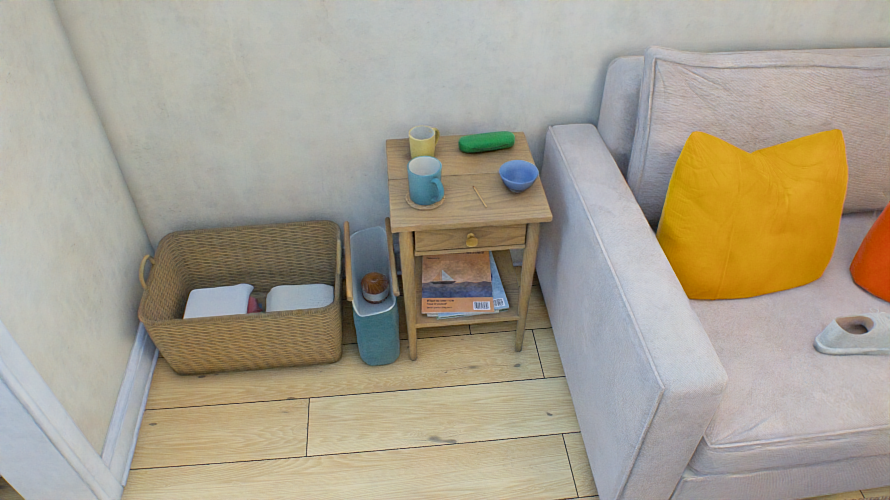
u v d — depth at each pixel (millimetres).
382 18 1654
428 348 2034
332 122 1850
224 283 2158
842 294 1613
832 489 1576
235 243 2060
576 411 1753
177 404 1885
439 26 1684
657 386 1190
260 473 1729
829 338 1447
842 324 1484
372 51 1713
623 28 1735
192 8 1584
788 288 1607
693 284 1566
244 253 2091
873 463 1498
